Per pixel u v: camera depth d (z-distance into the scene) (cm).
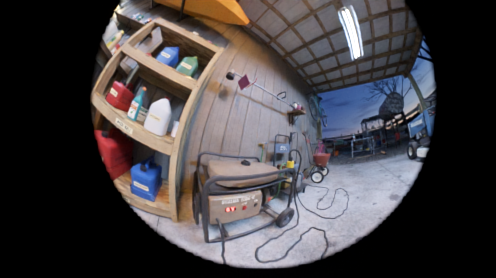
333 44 164.2
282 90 194.5
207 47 60.5
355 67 189.1
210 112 87.2
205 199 17.1
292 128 179.3
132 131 13.7
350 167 124.4
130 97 20.8
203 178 57.3
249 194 31.4
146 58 24.7
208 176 37.1
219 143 84.0
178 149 31.4
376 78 165.1
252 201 29.1
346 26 85.2
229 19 94.2
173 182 20.5
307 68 273.7
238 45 146.2
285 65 247.6
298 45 206.0
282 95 188.7
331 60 209.9
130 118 15.9
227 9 78.9
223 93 105.3
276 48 232.9
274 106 161.2
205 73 55.4
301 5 109.0
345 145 369.2
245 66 141.0
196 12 72.0
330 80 278.6
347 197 34.9
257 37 188.9
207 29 108.4
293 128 179.8
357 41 97.5
